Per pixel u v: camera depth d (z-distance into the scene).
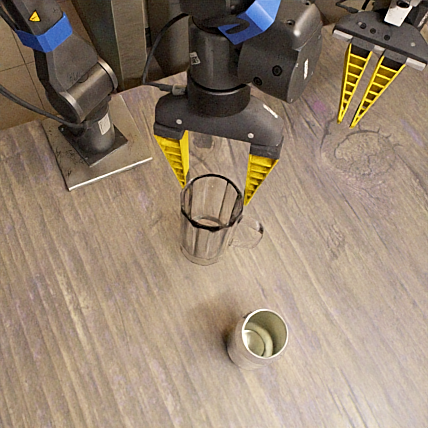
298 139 0.756
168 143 0.487
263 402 0.574
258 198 0.701
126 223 0.666
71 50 0.547
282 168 0.729
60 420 0.547
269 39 0.316
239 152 0.736
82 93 0.573
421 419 0.581
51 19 0.512
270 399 0.577
